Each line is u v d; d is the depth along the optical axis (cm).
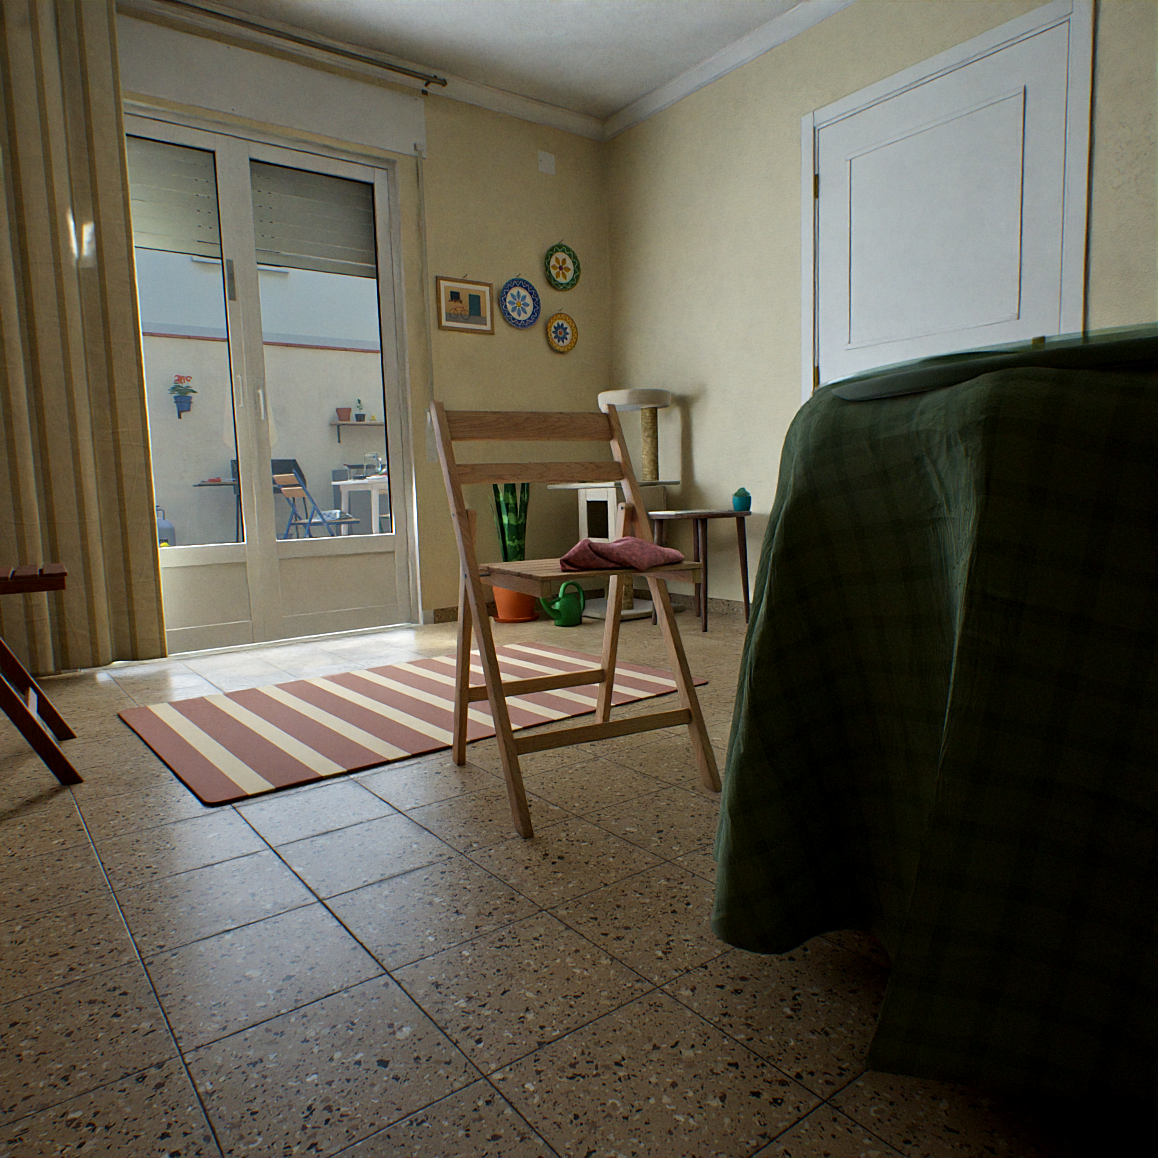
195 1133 82.3
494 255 402.8
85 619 300.7
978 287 289.7
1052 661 72.6
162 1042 96.3
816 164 336.8
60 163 284.1
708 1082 87.1
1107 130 253.8
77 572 298.2
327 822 159.6
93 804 173.1
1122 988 72.8
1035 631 72.5
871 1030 94.5
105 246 294.5
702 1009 99.3
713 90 376.1
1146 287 249.5
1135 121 247.8
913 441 81.1
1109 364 67.4
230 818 163.2
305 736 214.8
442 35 343.5
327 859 143.4
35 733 181.4
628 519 188.4
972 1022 76.2
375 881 134.7
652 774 180.5
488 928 119.1
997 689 73.2
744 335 374.8
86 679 296.1
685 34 348.6
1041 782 74.1
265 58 333.0
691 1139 79.6
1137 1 244.7
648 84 391.1
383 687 266.4
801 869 99.3
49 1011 102.9
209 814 165.6
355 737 212.6
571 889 129.9
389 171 371.5
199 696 265.1
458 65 368.1
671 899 125.8
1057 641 72.3
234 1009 102.1
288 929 120.6
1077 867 74.2
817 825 100.3
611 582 195.5
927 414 79.4
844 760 99.2
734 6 329.3
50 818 166.1
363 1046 94.5
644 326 426.8
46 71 278.8
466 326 395.9
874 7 310.6
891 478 84.6
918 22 297.7
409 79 369.1
